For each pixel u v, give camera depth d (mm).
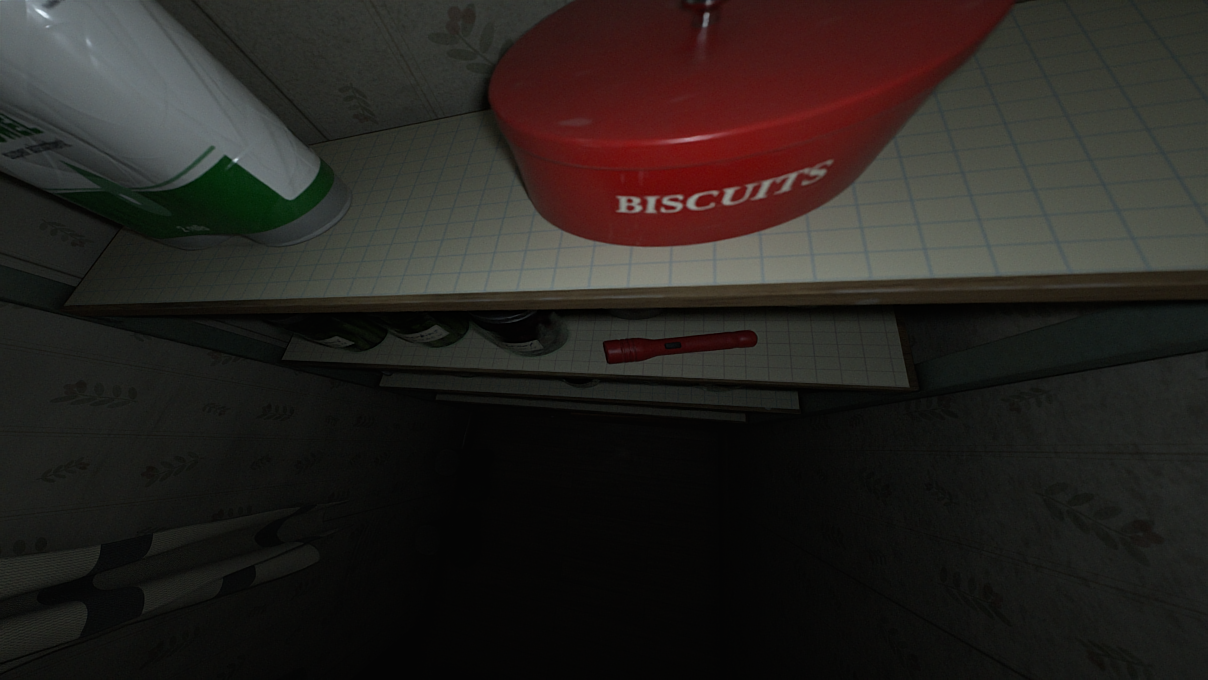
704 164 151
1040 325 318
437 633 1332
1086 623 271
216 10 284
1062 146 180
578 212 211
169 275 364
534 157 188
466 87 326
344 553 920
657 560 1239
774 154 148
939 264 174
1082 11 207
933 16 130
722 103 141
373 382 901
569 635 1221
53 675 452
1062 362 256
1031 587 308
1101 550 266
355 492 941
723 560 1147
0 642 332
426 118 363
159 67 193
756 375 426
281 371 715
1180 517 230
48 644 360
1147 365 250
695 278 206
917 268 176
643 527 1289
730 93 142
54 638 362
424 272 267
